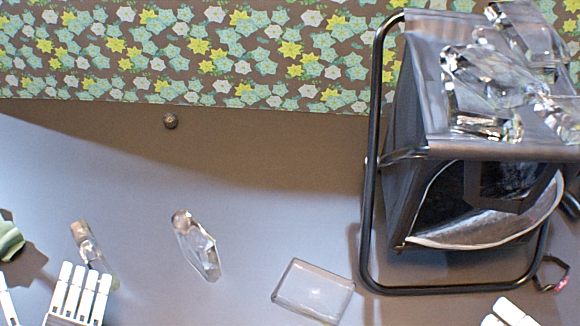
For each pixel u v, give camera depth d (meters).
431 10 0.623
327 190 0.856
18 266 0.727
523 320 0.360
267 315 0.695
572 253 0.752
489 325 0.380
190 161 0.897
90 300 0.593
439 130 0.502
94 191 0.844
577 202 0.761
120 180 0.863
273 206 0.831
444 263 0.753
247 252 0.769
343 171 0.885
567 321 0.663
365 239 0.689
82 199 0.831
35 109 0.991
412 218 0.630
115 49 0.899
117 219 0.805
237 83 0.946
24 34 0.877
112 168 0.882
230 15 0.828
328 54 0.877
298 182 0.867
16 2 0.816
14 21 0.852
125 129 0.951
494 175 0.781
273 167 0.890
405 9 0.624
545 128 0.506
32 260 0.737
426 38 0.611
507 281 0.709
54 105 0.999
